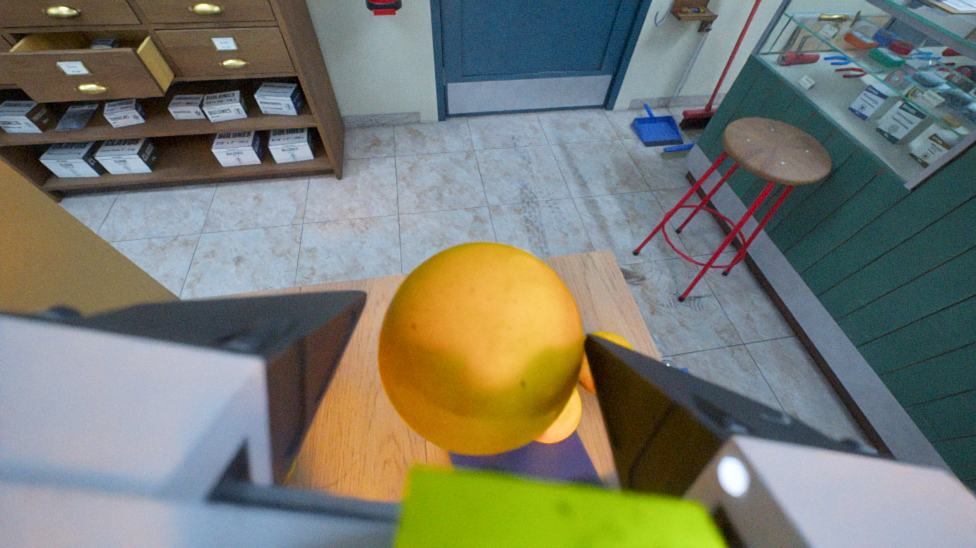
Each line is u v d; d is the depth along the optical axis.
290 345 0.063
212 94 1.541
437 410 0.100
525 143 2.069
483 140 2.068
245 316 0.072
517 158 1.992
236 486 0.052
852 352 1.221
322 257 1.568
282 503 0.051
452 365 0.096
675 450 0.074
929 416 1.044
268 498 0.051
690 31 1.962
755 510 0.054
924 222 1.005
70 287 0.345
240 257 1.550
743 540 0.055
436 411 0.100
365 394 0.425
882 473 0.061
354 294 0.110
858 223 1.161
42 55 1.112
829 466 0.060
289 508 0.051
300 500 0.052
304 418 0.079
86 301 0.359
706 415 0.079
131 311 0.063
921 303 1.032
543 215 1.761
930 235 0.996
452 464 0.384
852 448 0.072
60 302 0.334
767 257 1.490
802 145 1.121
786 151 1.100
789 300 1.419
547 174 1.929
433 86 1.970
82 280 0.358
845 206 1.191
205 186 1.775
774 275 1.469
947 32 0.917
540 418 0.105
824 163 1.075
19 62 1.117
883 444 1.199
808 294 1.343
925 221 1.003
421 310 0.103
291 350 0.065
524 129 2.142
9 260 0.298
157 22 1.196
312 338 0.073
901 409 1.106
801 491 0.054
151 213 1.665
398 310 0.110
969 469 0.975
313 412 0.084
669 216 1.424
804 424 0.078
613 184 1.907
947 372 0.995
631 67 2.073
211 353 0.052
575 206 1.805
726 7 1.891
